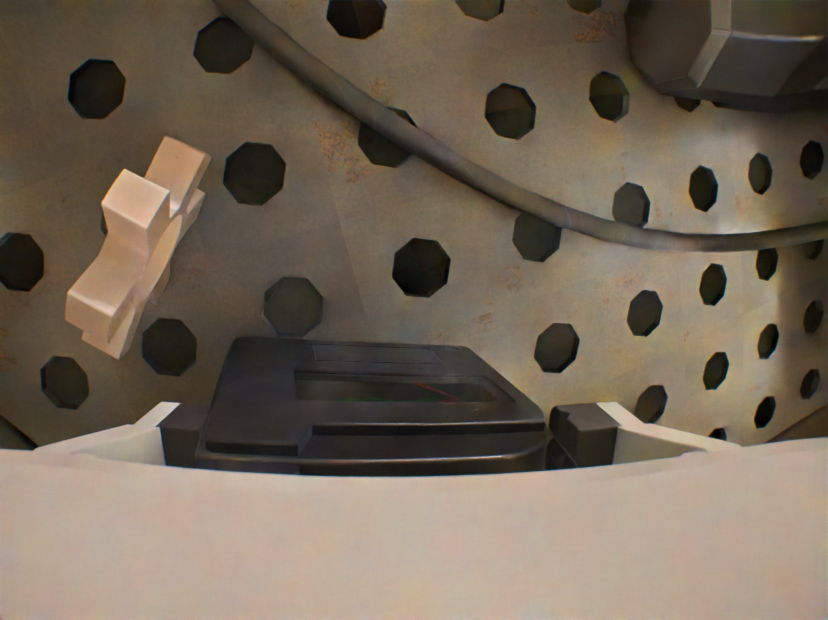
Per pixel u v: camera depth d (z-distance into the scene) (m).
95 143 0.119
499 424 0.102
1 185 0.114
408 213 0.147
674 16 0.119
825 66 0.117
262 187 0.238
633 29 0.138
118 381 0.135
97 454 0.072
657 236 0.161
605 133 0.157
